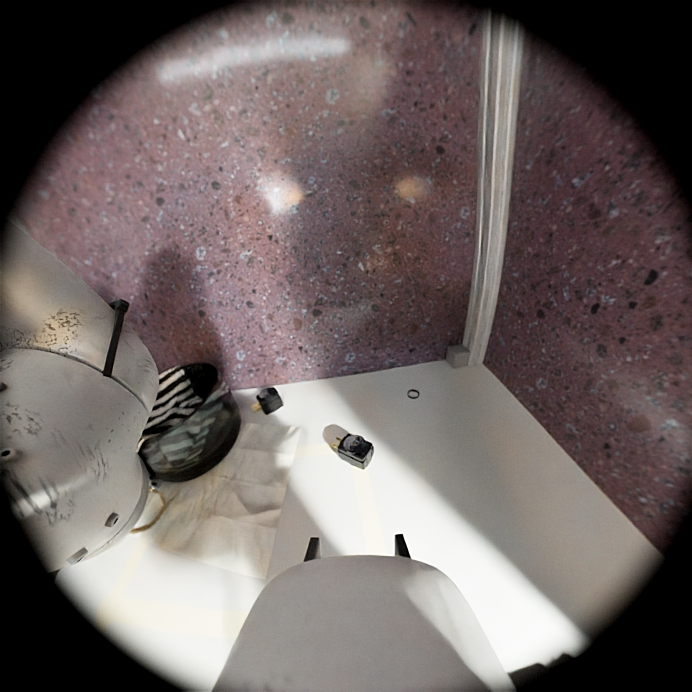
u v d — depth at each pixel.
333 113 0.183
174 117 0.151
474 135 0.206
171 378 0.302
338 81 0.161
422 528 0.173
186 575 0.130
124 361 0.071
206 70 0.131
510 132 0.178
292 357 0.383
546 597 0.096
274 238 0.270
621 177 0.100
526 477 0.192
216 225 0.242
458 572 0.130
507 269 0.284
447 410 0.315
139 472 0.082
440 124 0.198
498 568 0.124
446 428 0.285
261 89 0.155
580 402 0.184
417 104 0.182
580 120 0.110
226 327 0.332
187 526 0.172
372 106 0.182
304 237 0.277
